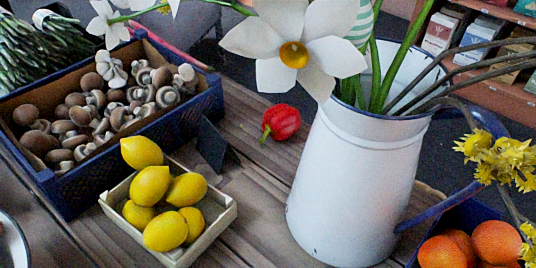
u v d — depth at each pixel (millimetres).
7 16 942
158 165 719
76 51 972
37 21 1012
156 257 664
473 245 595
